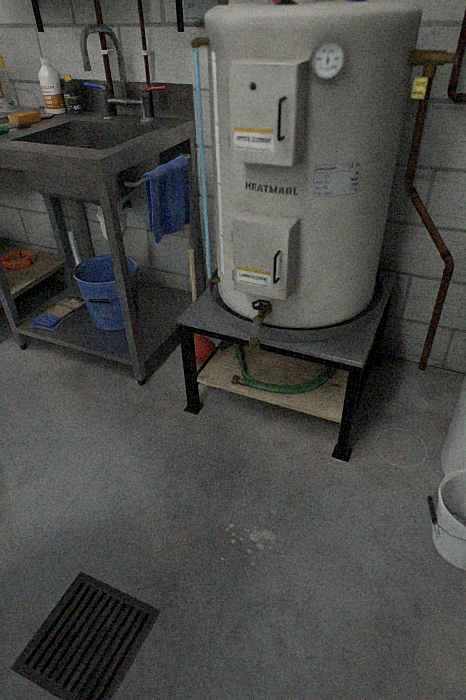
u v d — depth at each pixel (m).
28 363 2.103
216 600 1.262
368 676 1.114
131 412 1.839
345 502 1.493
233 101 1.085
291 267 1.299
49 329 2.072
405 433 1.718
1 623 1.228
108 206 1.508
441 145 1.550
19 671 1.140
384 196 1.332
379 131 1.180
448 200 1.632
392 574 1.306
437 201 1.648
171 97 1.822
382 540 1.387
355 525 1.428
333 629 1.197
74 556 1.371
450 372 1.984
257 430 1.748
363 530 1.414
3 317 2.413
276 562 1.342
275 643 1.175
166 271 2.340
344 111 1.111
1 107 2.034
